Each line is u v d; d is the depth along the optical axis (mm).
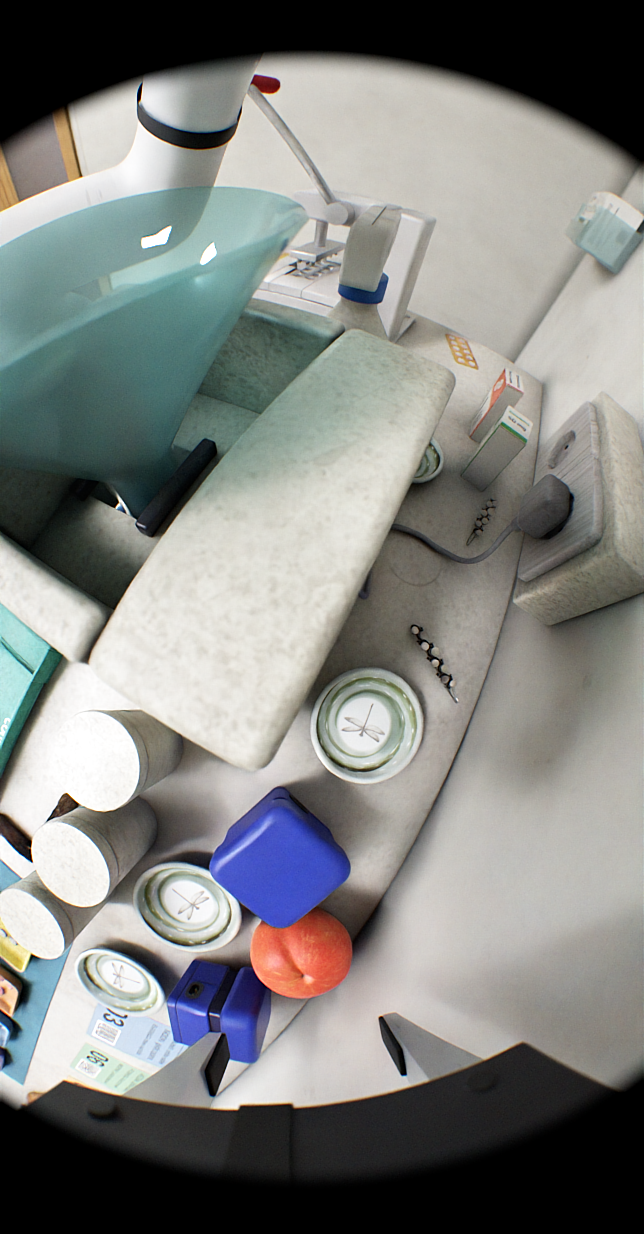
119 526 150
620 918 70
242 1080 156
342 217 224
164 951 213
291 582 82
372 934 223
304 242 578
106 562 145
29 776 241
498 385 310
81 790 162
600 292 270
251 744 73
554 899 109
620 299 212
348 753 269
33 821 230
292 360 131
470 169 270
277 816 192
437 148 242
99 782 165
